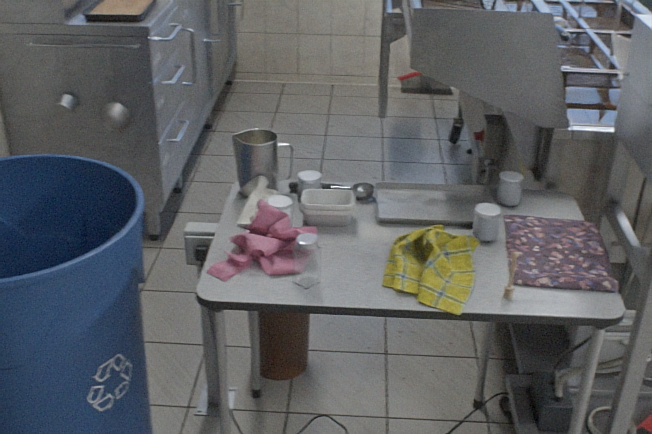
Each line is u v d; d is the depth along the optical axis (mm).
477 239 1761
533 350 2442
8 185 2092
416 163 3902
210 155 3949
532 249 1786
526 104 1974
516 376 2319
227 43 4617
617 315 1577
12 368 1700
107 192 2068
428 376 2511
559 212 1954
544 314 1578
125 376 1926
